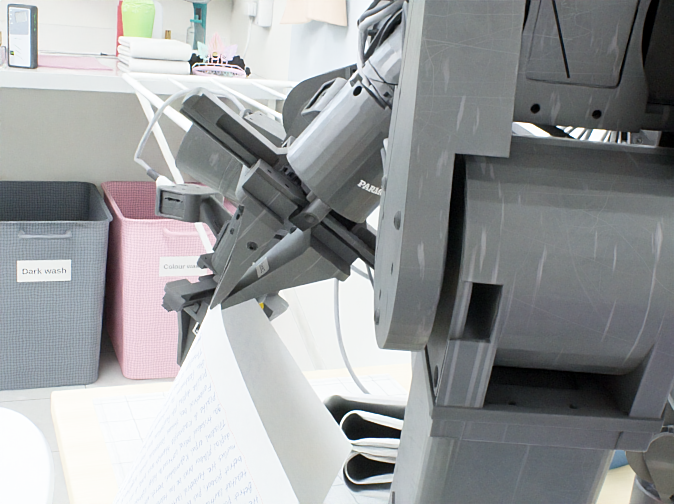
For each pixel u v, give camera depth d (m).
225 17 2.947
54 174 2.898
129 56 2.315
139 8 2.470
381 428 0.754
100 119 2.899
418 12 0.204
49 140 2.861
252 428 0.471
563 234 0.201
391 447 0.622
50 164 2.884
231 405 0.482
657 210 0.205
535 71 0.223
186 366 0.517
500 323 0.206
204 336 0.506
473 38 0.197
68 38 2.775
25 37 2.204
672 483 0.679
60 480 2.091
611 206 0.204
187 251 2.566
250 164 0.473
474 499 0.244
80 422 0.854
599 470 0.239
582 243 0.201
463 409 0.219
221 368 0.490
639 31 0.217
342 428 0.635
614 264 0.202
